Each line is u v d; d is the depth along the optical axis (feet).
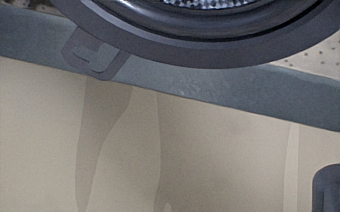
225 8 0.731
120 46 0.760
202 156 0.877
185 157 0.872
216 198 0.844
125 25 0.745
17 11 4.754
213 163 0.873
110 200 0.819
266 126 0.921
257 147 0.899
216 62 0.758
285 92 4.926
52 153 0.844
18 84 0.897
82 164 0.842
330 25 0.711
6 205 0.793
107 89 0.916
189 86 4.995
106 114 0.892
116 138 0.872
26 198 0.803
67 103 0.892
